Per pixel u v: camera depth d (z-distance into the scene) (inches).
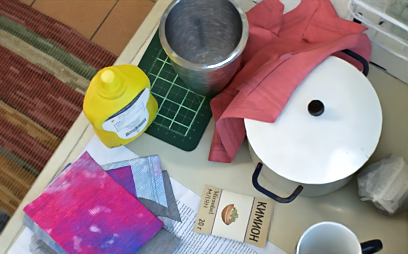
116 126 44.20
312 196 45.90
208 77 43.61
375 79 48.31
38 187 46.84
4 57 86.71
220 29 46.54
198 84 44.67
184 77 44.48
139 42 49.43
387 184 43.83
